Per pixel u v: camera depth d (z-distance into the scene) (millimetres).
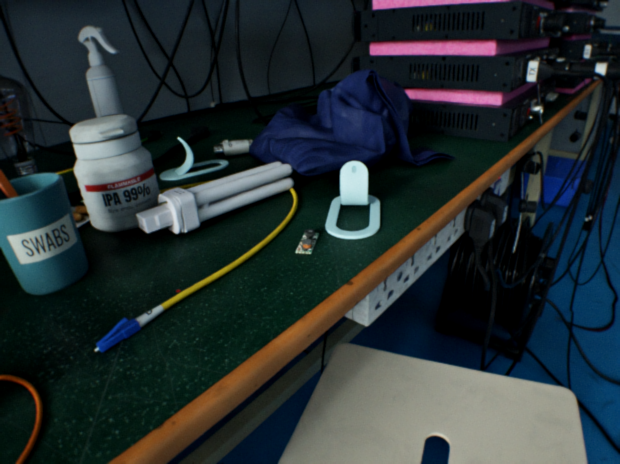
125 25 782
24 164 481
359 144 414
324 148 359
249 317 218
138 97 851
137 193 322
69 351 199
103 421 159
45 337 210
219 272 255
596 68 505
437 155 440
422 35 514
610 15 3389
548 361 1035
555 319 1183
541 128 567
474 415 427
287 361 203
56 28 685
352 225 312
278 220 329
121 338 205
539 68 497
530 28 483
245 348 196
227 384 176
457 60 497
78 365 190
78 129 294
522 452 380
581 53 798
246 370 184
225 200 335
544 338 1115
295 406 976
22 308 236
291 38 1142
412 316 1257
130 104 841
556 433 394
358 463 389
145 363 190
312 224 318
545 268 938
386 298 311
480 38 470
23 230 225
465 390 460
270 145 410
